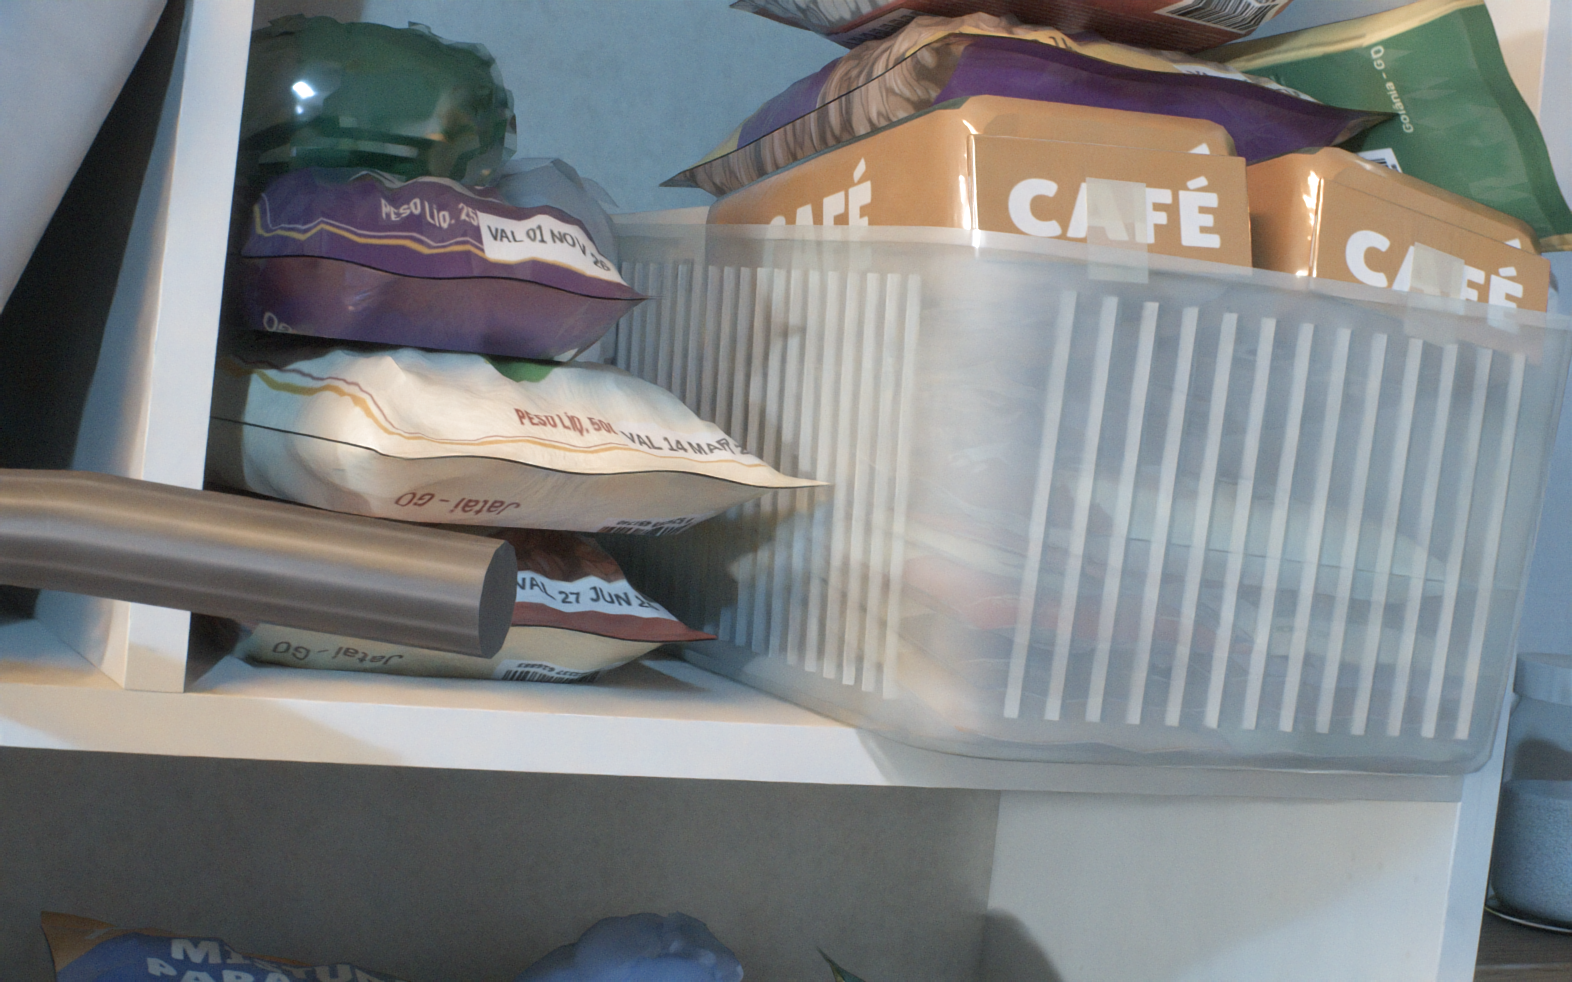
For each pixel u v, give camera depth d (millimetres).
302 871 963
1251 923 926
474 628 532
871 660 754
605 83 984
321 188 712
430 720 689
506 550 543
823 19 868
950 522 760
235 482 750
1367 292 746
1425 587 758
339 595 537
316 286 700
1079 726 723
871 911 1062
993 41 765
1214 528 730
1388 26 806
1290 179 754
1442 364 772
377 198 715
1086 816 1025
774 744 731
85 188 747
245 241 698
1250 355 798
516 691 737
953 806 1073
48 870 924
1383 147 830
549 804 1001
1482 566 833
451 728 692
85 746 652
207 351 656
